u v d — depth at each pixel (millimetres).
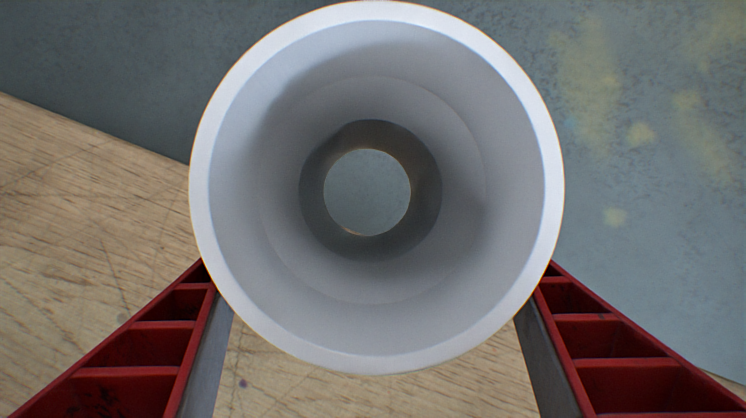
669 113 1185
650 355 109
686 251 1154
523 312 125
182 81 1281
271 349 345
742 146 1166
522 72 95
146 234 359
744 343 1127
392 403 336
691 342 1136
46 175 369
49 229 365
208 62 1280
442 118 146
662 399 108
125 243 360
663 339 1141
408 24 95
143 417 109
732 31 1191
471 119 131
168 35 1295
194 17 1294
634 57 1203
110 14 1312
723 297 1139
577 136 1196
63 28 1318
